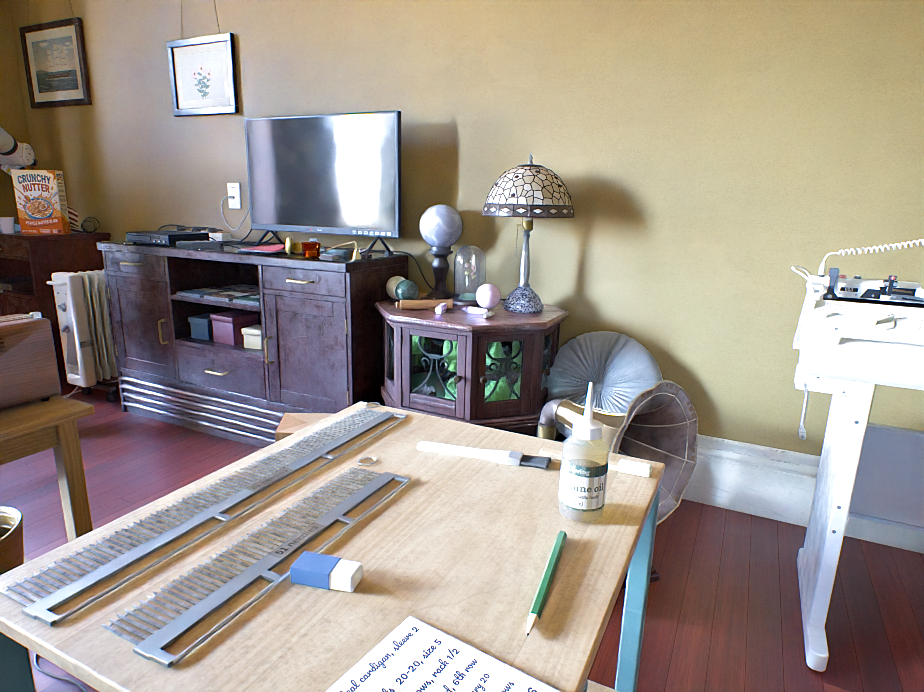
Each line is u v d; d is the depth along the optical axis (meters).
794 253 1.764
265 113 2.533
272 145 2.318
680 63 1.791
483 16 2.027
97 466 2.192
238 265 2.711
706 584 1.596
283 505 0.502
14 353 1.065
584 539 0.462
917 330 1.179
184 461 2.250
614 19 1.846
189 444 2.403
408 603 0.385
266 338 2.185
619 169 1.935
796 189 1.727
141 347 2.581
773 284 1.806
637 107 1.871
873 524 1.808
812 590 1.393
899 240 1.643
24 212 2.883
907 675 1.301
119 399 2.901
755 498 1.948
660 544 1.779
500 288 2.216
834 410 1.458
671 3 1.768
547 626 0.367
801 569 1.593
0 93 3.157
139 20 2.745
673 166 1.861
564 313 1.983
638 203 1.931
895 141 1.601
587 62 1.909
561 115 1.981
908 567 1.694
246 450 2.360
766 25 1.675
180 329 2.478
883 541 1.806
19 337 1.068
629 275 1.994
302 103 2.437
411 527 0.473
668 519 1.921
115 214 3.117
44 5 3.016
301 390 2.207
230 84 2.556
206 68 2.610
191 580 0.399
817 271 1.747
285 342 2.191
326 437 0.641
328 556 0.411
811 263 1.750
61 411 1.085
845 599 1.549
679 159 1.849
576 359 1.995
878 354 1.173
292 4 2.357
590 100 1.930
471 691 0.313
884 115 1.600
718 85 1.759
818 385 1.284
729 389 1.928
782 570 1.666
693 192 1.851
